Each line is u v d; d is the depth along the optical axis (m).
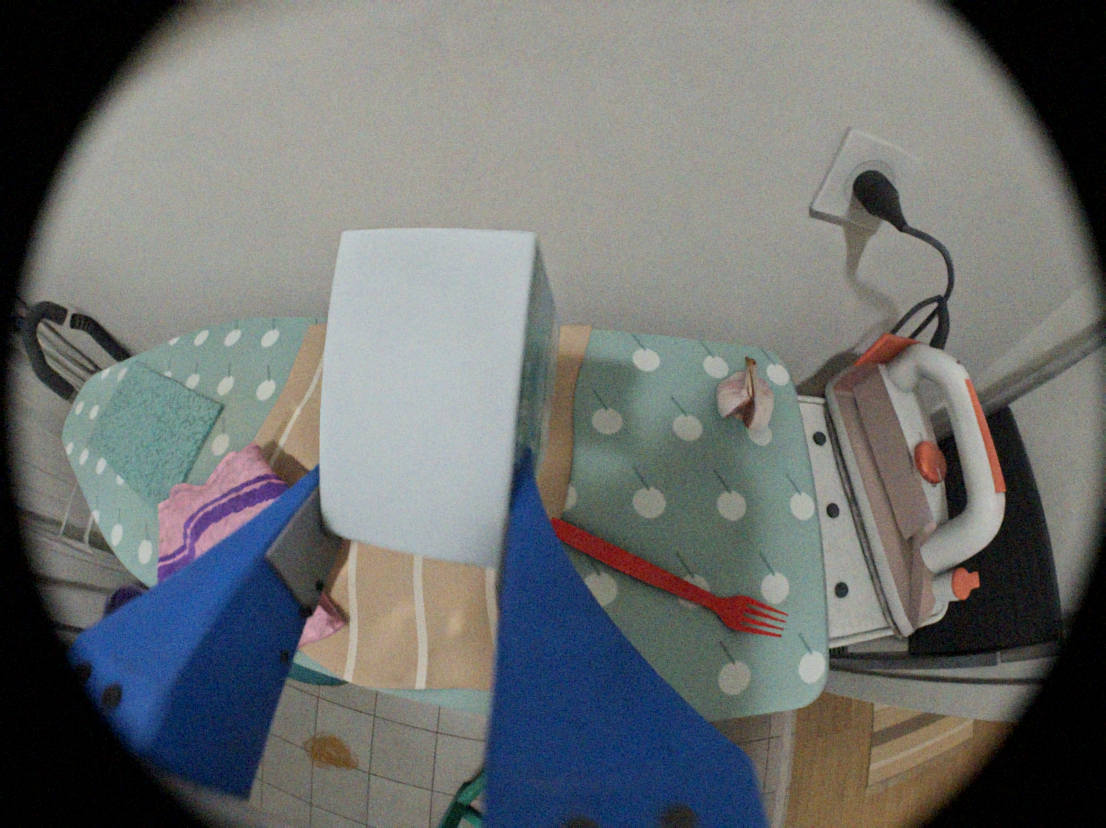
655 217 0.311
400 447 0.072
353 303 0.071
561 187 0.293
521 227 0.334
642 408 0.341
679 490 0.304
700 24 0.163
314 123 0.230
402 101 0.223
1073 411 0.229
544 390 0.134
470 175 0.286
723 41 0.170
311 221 0.323
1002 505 0.164
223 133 0.217
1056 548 0.227
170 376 0.351
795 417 0.340
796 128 0.212
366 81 0.205
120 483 0.274
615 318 0.437
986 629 0.276
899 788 0.598
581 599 0.053
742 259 0.337
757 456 0.319
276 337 0.379
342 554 0.268
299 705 0.797
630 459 0.317
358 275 0.070
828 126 0.202
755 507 0.296
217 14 0.123
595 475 0.310
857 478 0.304
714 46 0.174
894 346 0.283
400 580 0.262
